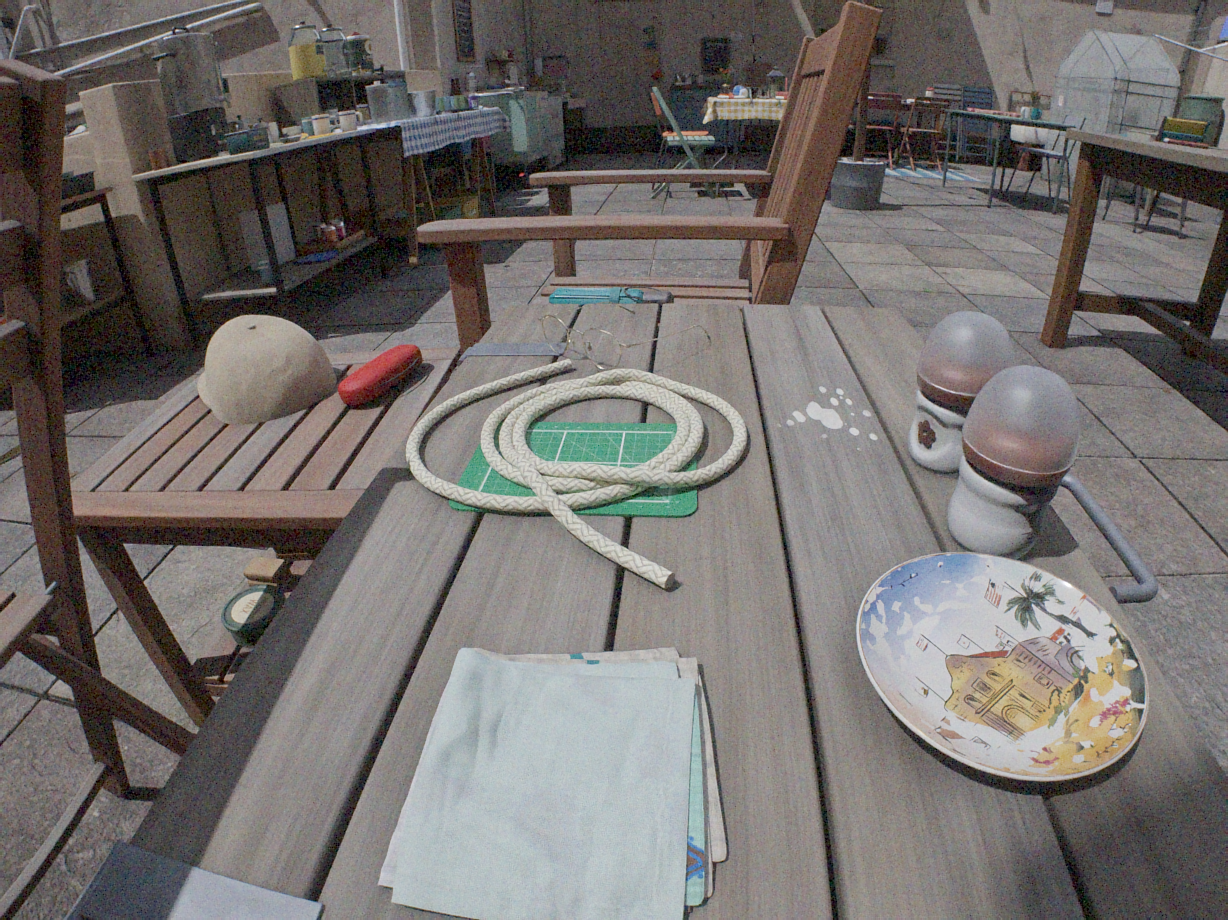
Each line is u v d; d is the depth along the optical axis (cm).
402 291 291.1
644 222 82.9
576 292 120.4
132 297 226.7
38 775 78.0
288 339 84.9
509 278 299.1
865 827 24.4
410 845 23.0
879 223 394.7
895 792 25.6
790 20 728.3
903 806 25.0
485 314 96.3
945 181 596.0
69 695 92.2
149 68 500.9
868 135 792.5
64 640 56.4
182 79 195.2
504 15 651.5
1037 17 674.5
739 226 80.7
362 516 45.3
